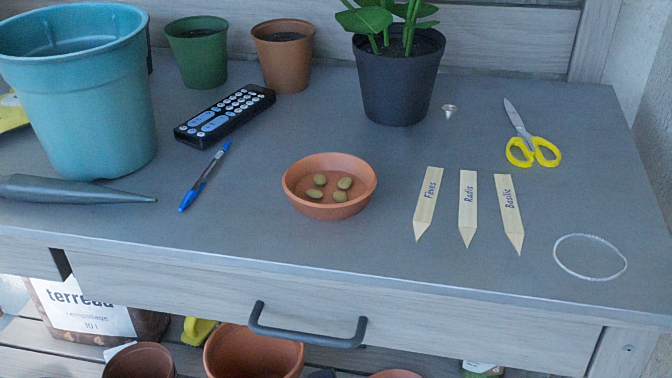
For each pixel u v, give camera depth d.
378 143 0.689
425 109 0.721
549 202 0.588
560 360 0.549
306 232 0.559
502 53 0.821
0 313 1.607
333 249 0.538
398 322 0.566
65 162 0.619
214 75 0.809
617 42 0.828
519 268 0.512
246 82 0.834
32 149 0.698
